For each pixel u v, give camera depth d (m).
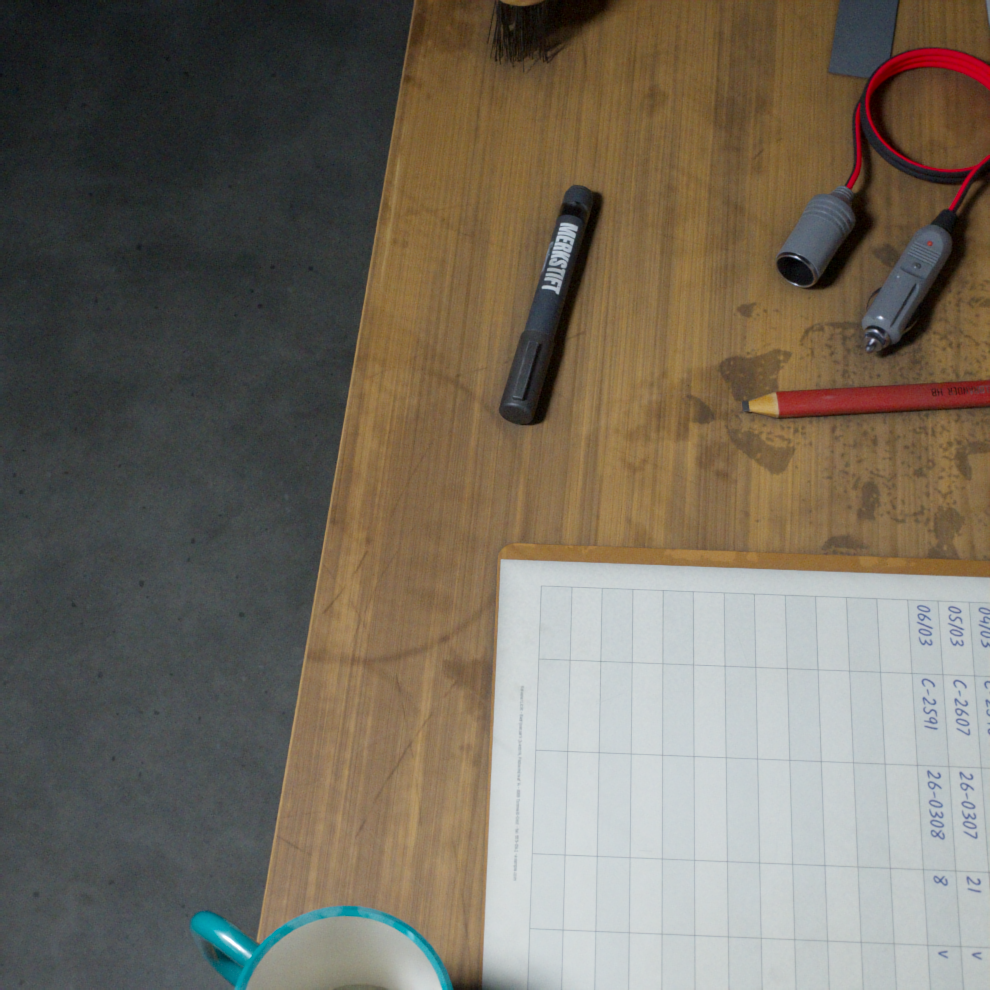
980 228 1.021
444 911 0.859
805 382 0.979
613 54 1.073
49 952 1.715
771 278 1.007
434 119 1.053
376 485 0.954
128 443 1.942
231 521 1.903
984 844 0.869
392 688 0.906
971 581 0.926
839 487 0.953
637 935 0.851
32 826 1.766
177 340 1.996
